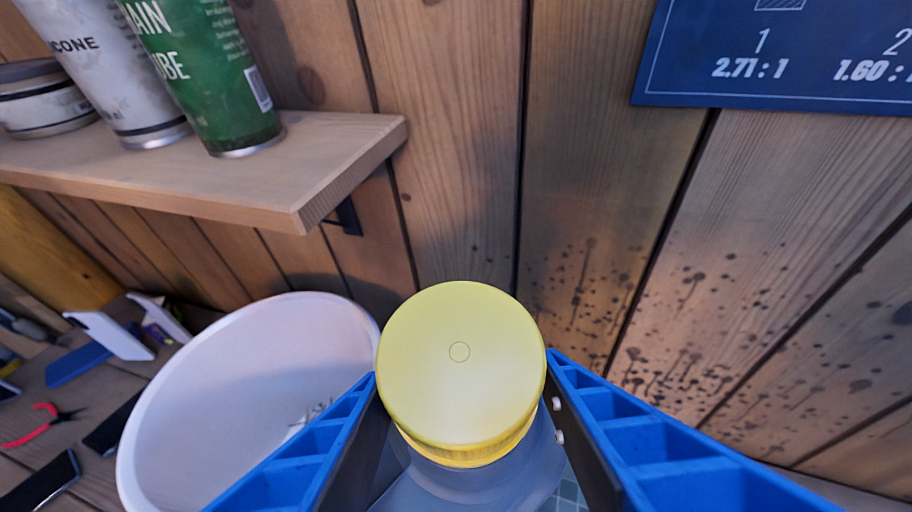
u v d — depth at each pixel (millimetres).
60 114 354
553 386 86
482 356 85
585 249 367
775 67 219
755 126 247
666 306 382
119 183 260
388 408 79
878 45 199
